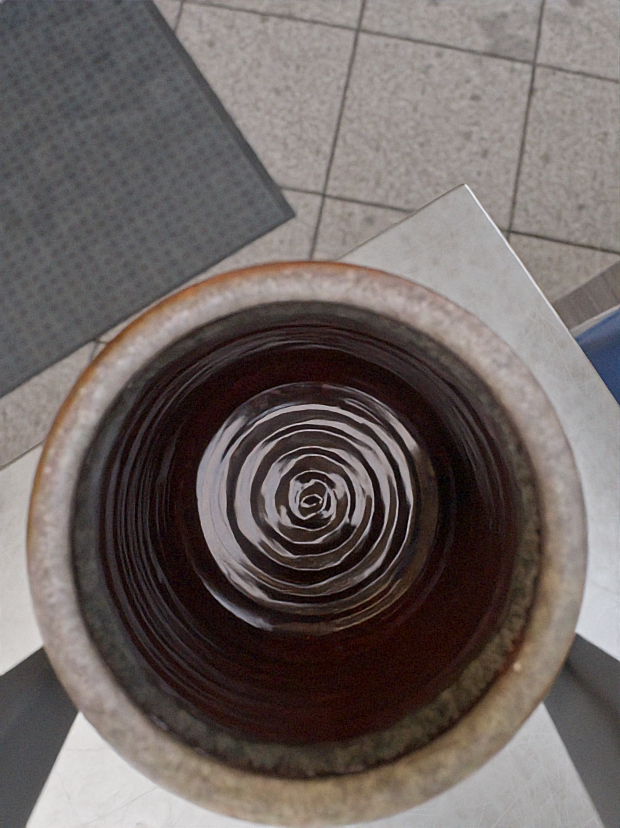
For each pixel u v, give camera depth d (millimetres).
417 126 1101
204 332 90
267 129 1099
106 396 84
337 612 141
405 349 104
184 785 78
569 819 151
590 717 75
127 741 78
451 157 1094
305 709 104
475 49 1120
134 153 1087
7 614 156
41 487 82
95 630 85
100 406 83
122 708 80
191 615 126
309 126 1100
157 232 1071
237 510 144
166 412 118
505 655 84
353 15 1124
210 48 1116
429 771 77
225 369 127
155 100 1098
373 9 1126
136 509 118
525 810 151
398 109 1104
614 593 157
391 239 167
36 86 1100
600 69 1115
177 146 1088
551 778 152
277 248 1076
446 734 81
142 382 91
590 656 84
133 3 1119
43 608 80
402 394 139
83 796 151
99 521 97
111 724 78
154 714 83
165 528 134
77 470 84
